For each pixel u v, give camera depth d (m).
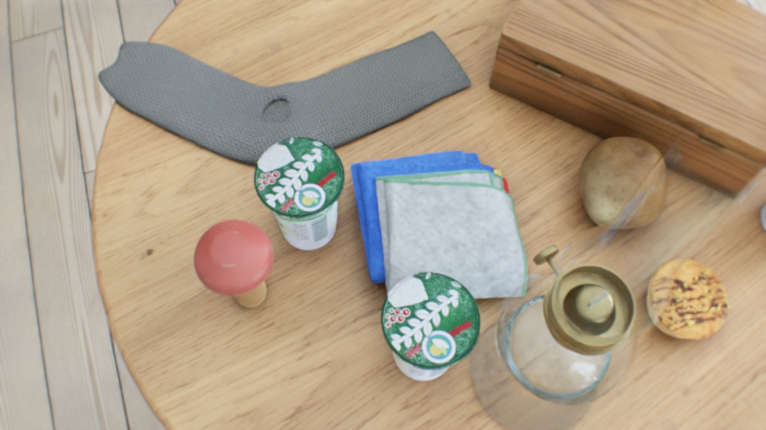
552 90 0.691
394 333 0.524
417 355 0.517
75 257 1.446
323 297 0.638
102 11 1.742
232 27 0.774
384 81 0.732
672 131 0.650
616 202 0.615
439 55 0.747
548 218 0.674
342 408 0.594
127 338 0.618
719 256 0.658
